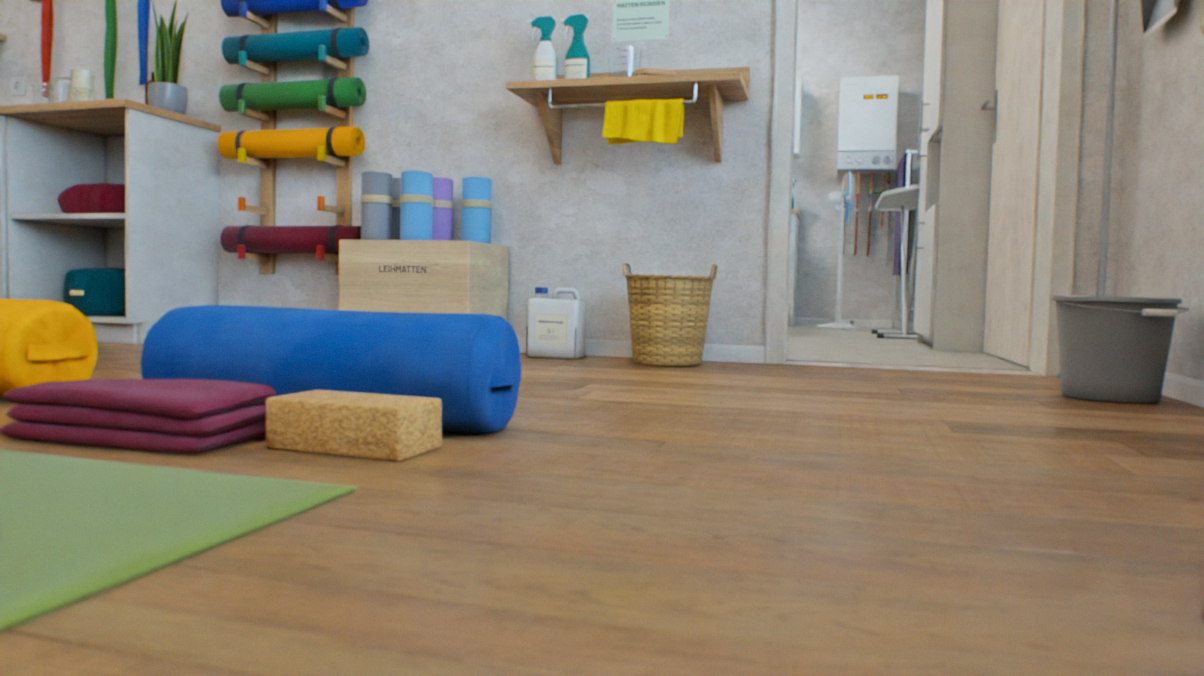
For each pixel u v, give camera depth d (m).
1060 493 1.056
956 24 3.829
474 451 1.242
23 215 3.200
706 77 2.686
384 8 3.291
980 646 0.582
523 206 3.183
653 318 2.739
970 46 3.818
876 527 0.883
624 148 3.072
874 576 0.726
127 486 0.954
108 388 1.235
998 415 1.765
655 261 3.063
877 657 0.563
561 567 0.732
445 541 0.798
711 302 3.018
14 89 3.778
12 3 3.773
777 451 1.301
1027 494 1.047
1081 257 2.700
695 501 0.977
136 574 0.672
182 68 3.548
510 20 3.160
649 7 3.019
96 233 3.611
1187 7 2.178
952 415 1.749
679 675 0.529
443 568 0.721
